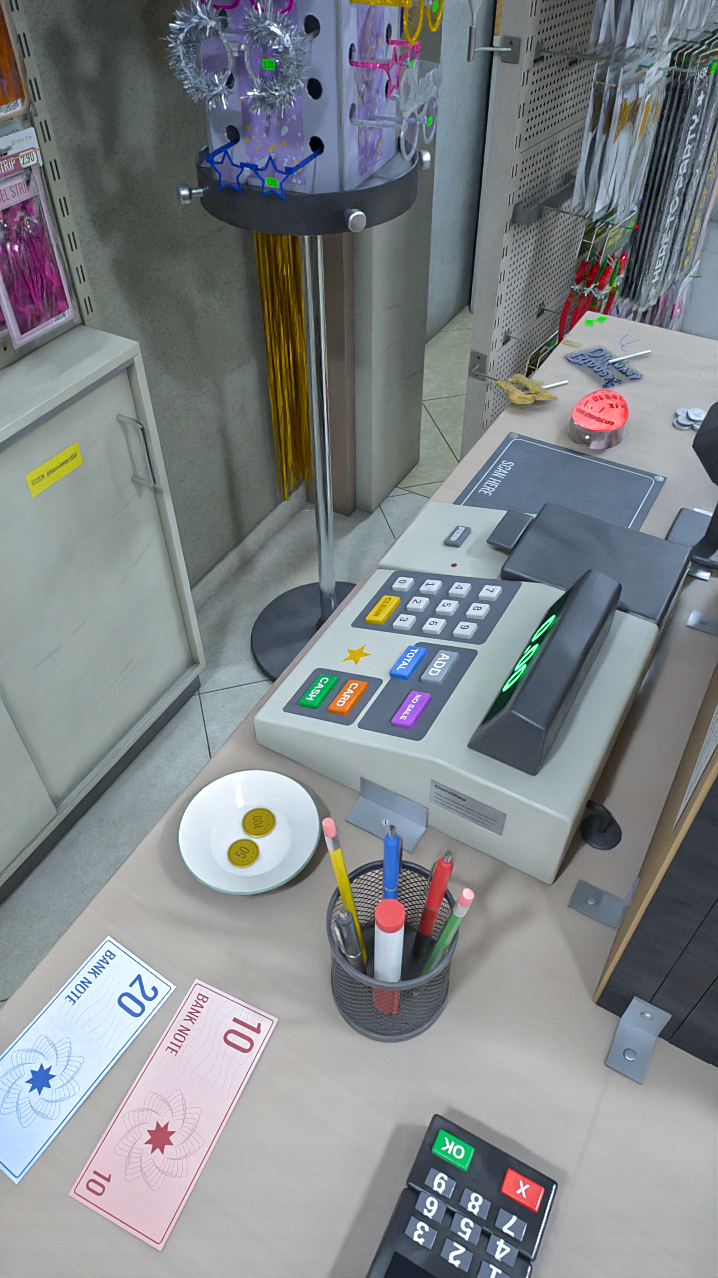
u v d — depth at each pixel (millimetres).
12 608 1309
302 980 583
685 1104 529
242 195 1179
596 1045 553
